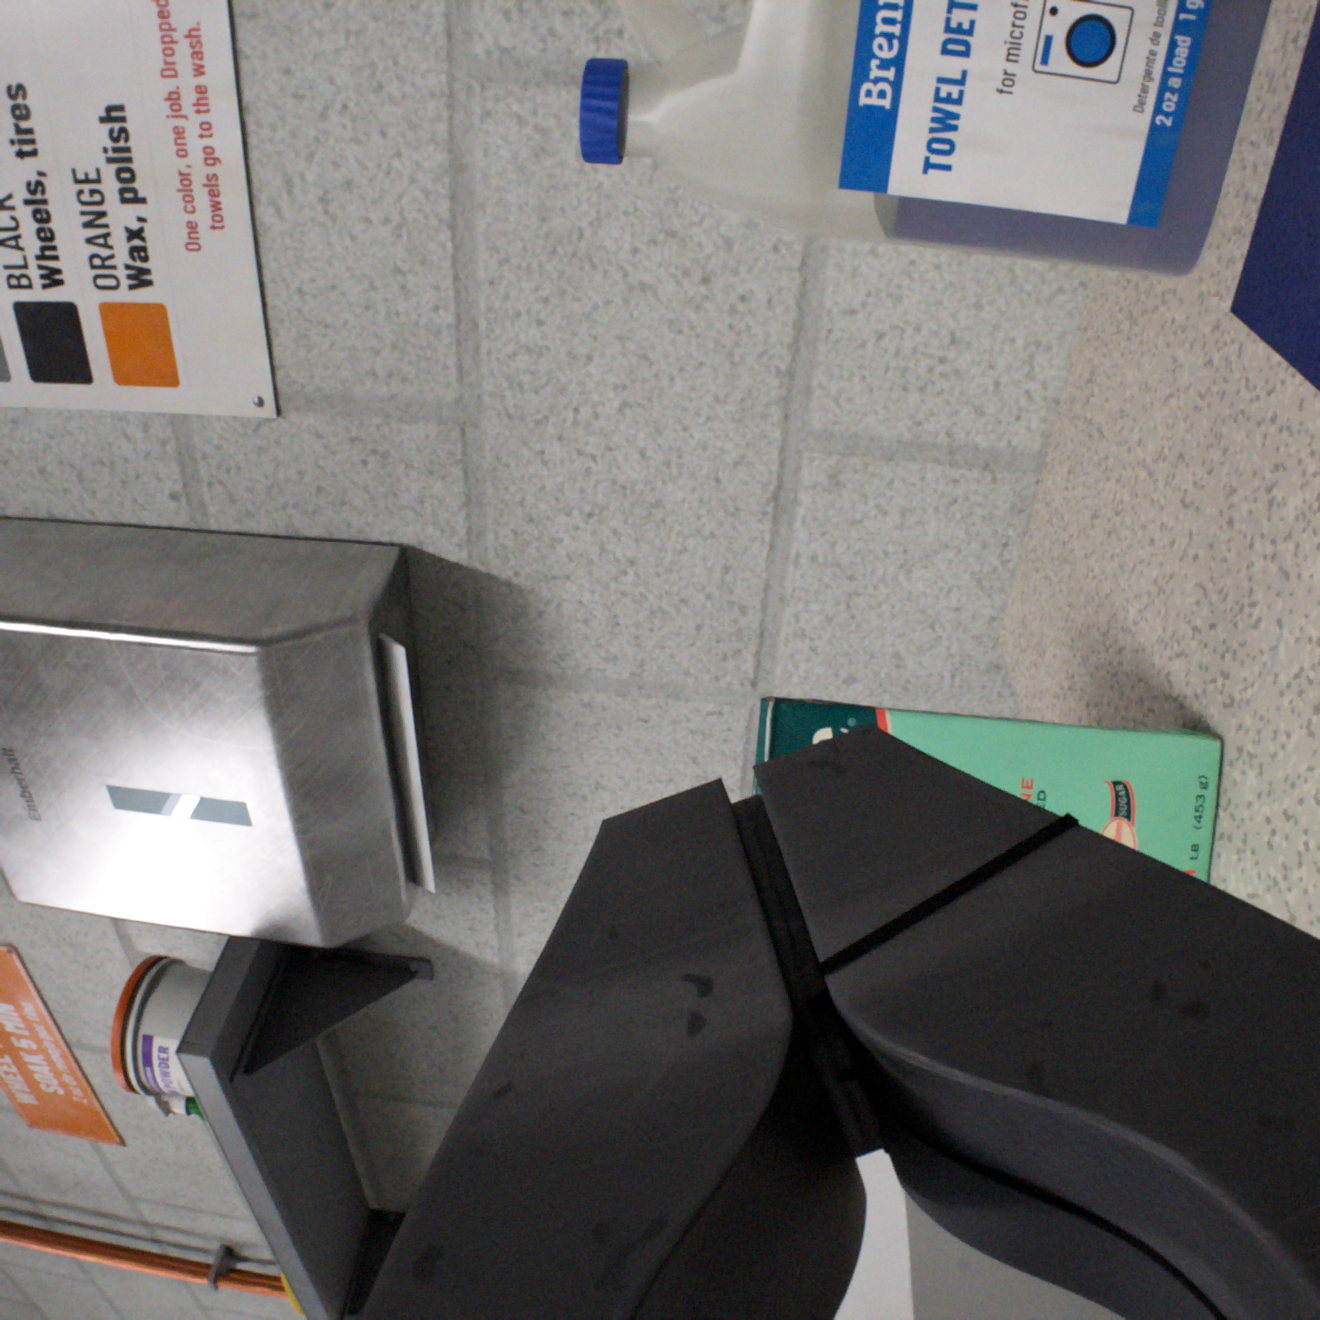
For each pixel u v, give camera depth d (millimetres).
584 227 582
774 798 65
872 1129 60
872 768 64
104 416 669
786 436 649
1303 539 335
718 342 616
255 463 684
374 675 669
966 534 679
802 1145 51
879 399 630
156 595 641
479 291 607
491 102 544
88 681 635
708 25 514
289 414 662
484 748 817
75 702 647
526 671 770
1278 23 356
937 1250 619
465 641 758
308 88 543
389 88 541
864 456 652
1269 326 359
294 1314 1600
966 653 733
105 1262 1415
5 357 644
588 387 639
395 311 617
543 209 577
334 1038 1077
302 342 632
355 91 543
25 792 702
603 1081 51
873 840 59
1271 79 362
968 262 577
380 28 523
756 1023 51
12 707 655
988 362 610
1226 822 373
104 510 713
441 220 584
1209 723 394
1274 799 340
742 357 621
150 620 619
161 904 761
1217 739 380
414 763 722
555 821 858
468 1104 52
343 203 580
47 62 533
